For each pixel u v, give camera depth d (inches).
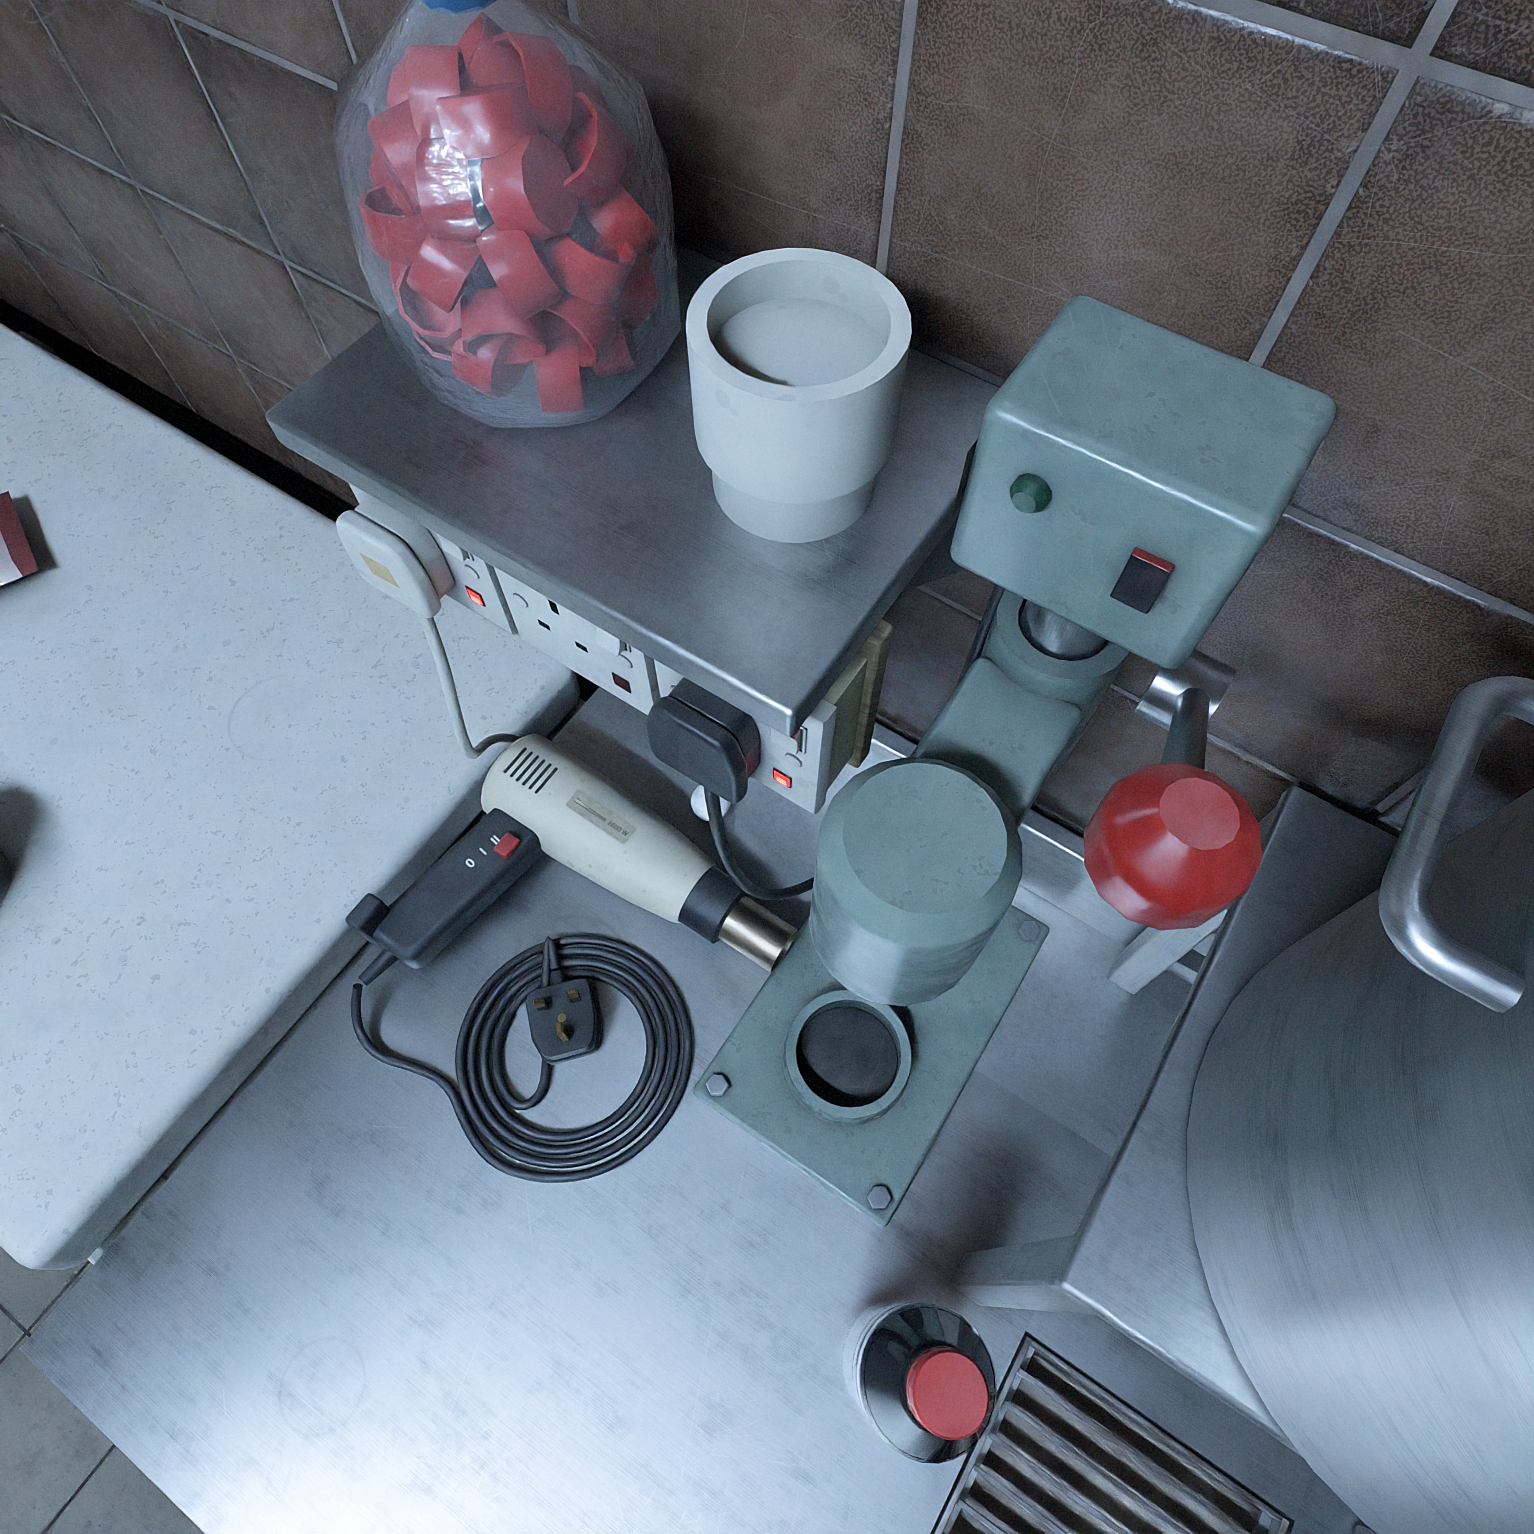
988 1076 26.71
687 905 26.85
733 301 13.95
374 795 30.40
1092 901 27.42
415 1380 23.38
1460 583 15.10
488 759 31.24
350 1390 23.28
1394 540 15.08
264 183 25.19
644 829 27.24
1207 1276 14.75
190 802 30.24
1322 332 13.39
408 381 16.81
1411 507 14.54
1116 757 23.18
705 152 16.84
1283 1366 13.08
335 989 27.64
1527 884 9.39
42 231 35.66
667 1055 26.89
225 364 35.39
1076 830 26.70
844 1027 26.69
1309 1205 11.89
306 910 28.69
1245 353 14.23
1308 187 12.20
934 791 13.68
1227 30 11.47
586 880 29.19
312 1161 25.58
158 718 31.58
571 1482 22.50
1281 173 12.25
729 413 13.13
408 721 31.62
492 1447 22.79
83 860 29.34
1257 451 11.33
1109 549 12.24
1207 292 13.86
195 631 33.14
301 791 30.44
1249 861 7.92
